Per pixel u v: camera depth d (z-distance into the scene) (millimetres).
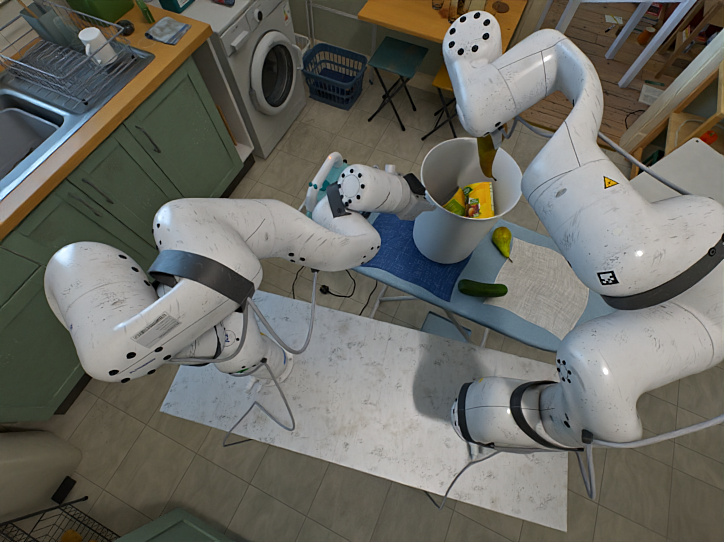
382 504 1523
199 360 472
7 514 1318
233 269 340
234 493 1535
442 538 1475
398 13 1755
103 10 1388
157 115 1422
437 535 1479
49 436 1578
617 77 2676
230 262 337
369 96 2565
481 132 439
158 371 1745
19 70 1221
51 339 1380
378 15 1747
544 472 795
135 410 1670
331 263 502
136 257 1616
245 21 1645
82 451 1596
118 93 1276
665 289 300
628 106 2548
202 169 1790
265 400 853
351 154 2336
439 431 828
